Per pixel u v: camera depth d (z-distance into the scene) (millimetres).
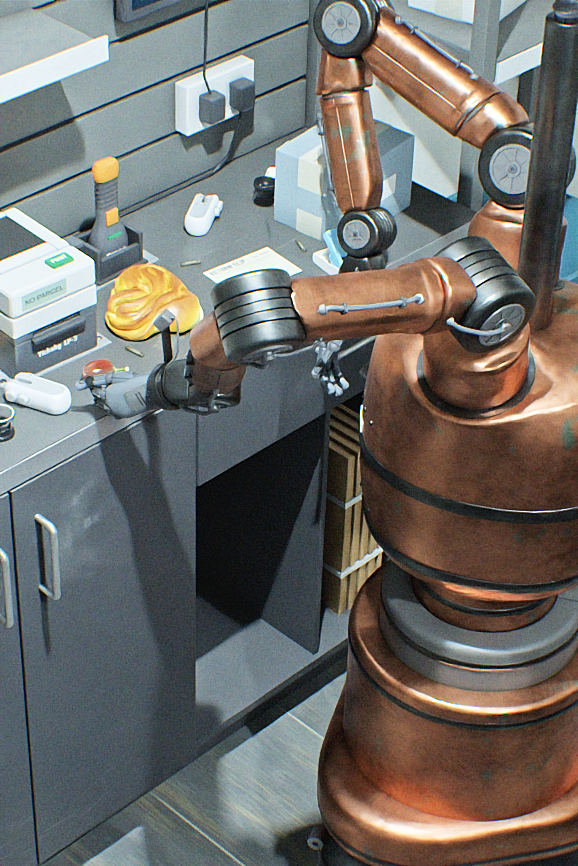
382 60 2751
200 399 2542
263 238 3104
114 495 2813
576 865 3145
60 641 2879
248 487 3406
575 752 3002
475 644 2854
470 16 3161
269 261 3048
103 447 2746
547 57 2414
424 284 2353
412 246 3098
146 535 2913
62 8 2861
